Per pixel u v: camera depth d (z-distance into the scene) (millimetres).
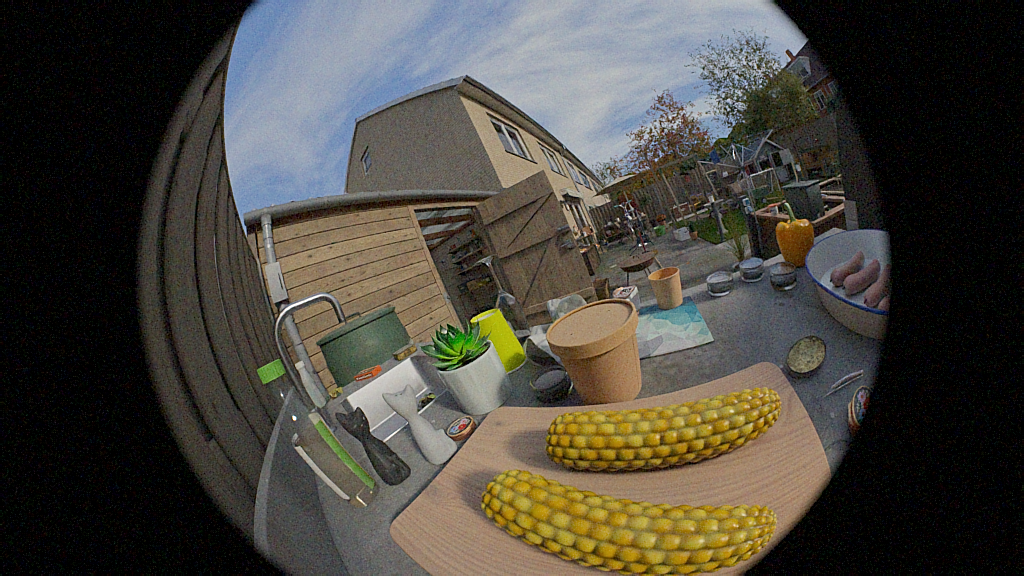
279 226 988
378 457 158
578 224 9335
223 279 210
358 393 526
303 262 1140
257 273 727
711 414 76
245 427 93
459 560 53
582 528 51
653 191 8065
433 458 184
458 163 4265
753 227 1473
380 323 994
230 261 289
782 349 95
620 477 99
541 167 6351
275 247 949
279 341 270
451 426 246
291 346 923
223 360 119
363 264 1583
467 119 3830
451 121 4032
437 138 4356
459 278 5054
